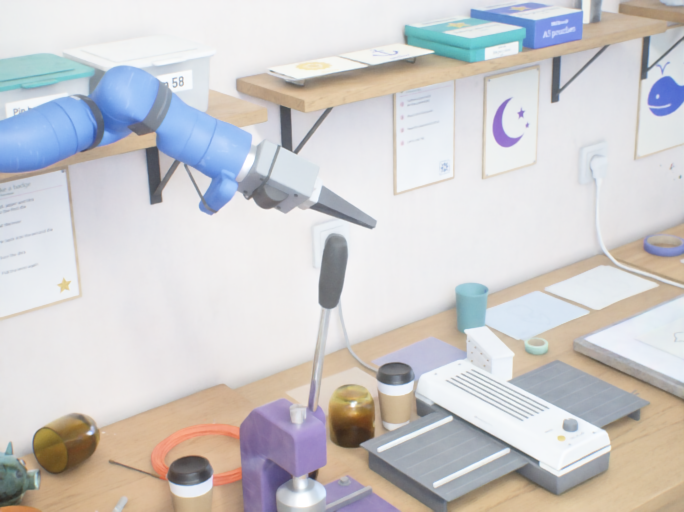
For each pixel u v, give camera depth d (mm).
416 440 1938
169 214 2032
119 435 2015
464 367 2087
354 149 2250
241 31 2026
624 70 2680
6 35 1775
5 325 1897
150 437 2006
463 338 2375
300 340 2292
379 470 1914
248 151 1554
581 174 2669
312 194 1601
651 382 2167
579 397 2060
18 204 1852
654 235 2822
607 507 1822
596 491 1862
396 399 2010
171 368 2120
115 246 1983
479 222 2517
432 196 2411
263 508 1691
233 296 2163
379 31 2212
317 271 2273
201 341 2145
